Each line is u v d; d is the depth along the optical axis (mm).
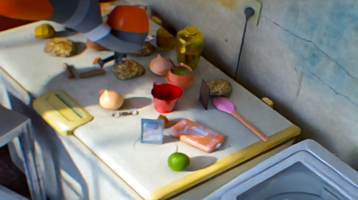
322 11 2081
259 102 2377
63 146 2340
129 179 2033
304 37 2212
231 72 2653
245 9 2315
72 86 2285
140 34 1961
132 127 2183
